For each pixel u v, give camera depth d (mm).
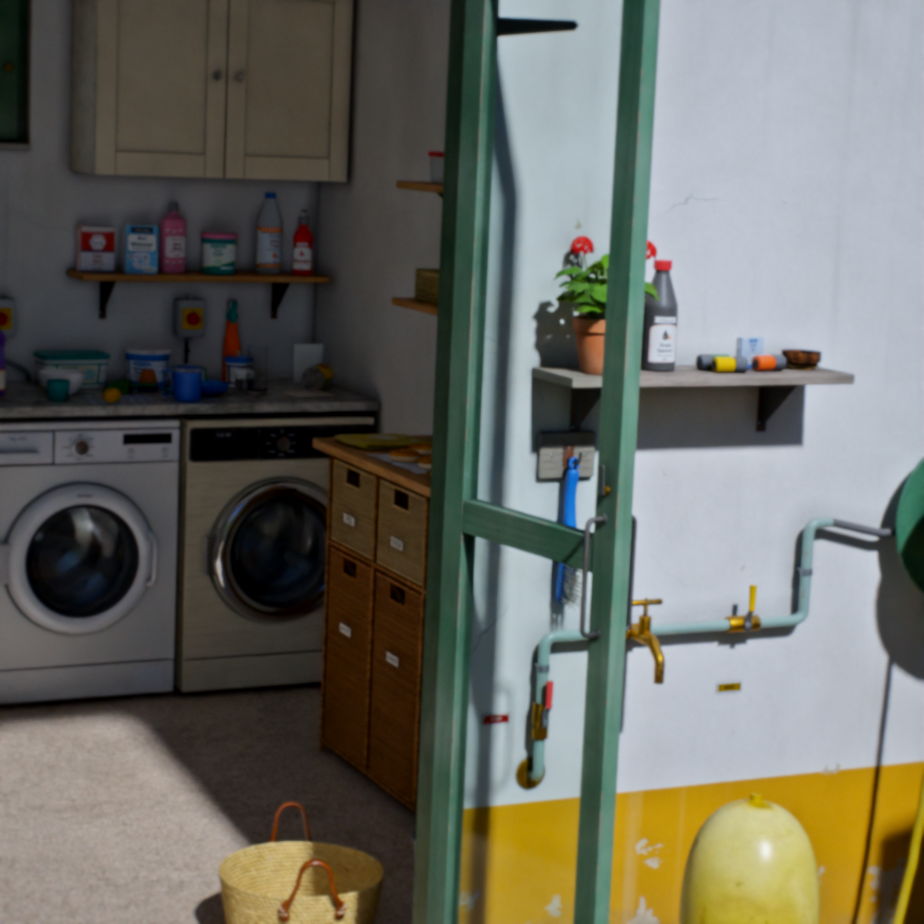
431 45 6298
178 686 6617
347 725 5912
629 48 3541
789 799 4512
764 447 4348
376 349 6733
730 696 4409
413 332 6470
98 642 6469
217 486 6528
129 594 6441
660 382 4025
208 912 4843
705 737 4399
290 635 6706
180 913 4830
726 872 2197
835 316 4369
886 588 4531
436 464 4141
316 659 6758
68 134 6780
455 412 4008
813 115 4272
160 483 6472
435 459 4144
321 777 5859
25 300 6806
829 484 4428
